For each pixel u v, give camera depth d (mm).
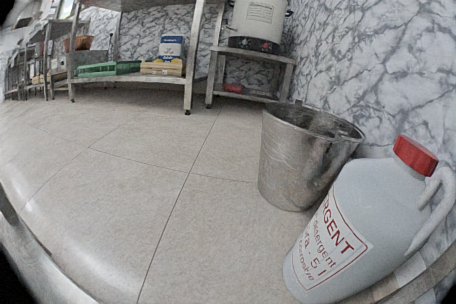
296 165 290
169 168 442
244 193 403
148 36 1229
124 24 1146
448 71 73
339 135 234
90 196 269
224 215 329
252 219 329
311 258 152
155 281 166
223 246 259
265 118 331
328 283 119
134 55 1306
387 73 240
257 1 740
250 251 256
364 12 272
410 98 180
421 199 72
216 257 235
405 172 100
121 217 257
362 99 338
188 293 163
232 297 169
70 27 891
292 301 161
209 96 992
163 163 457
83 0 483
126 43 1243
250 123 894
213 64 907
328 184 317
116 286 128
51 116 571
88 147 432
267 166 350
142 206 301
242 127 821
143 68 859
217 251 247
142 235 239
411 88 174
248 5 766
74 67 800
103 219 234
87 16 1010
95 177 327
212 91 980
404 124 198
